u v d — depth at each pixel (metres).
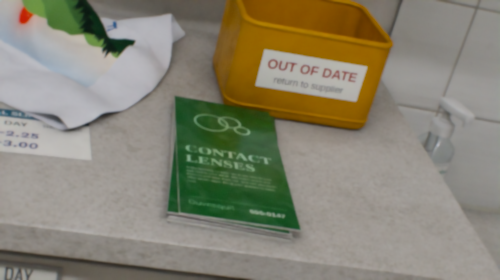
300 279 0.641
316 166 0.774
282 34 0.797
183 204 0.641
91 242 0.601
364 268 0.643
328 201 0.721
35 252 0.599
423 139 1.131
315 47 0.809
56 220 0.600
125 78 0.826
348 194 0.741
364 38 0.904
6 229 0.587
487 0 1.042
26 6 0.828
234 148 0.744
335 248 0.657
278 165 0.735
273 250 0.633
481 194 1.188
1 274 0.621
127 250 0.608
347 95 0.840
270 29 0.792
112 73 0.823
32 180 0.638
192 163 0.701
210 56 0.954
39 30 0.816
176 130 0.748
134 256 0.611
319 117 0.848
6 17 0.846
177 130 0.748
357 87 0.837
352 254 0.655
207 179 0.684
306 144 0.811
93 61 0.820
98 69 0.820
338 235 0.675
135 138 0.738
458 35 1.061
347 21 0.937
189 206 0.640
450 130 1.022
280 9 0.918
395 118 0.924
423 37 1.056
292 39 0.801
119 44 0.839
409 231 0.709
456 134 1.133
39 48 0.810
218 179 0.688
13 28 0.835
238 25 0.813
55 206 0.615
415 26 1.047
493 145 1.149
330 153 0.806
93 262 0.631
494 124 1.133
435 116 1.115
